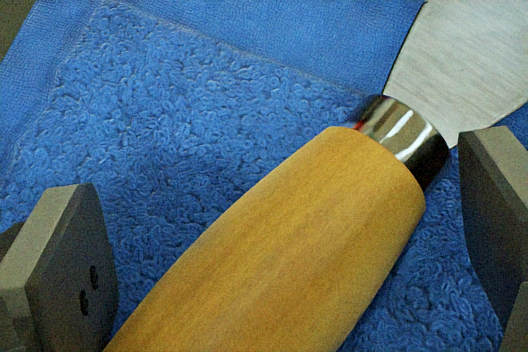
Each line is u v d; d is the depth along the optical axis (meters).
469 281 0.147
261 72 0.163
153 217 0.156
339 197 0.129
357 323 0.147
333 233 0.127
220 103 0.161
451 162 0.141
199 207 0.156
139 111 0.162
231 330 0.121
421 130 0.137
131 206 0.157
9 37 0.175
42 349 0.109
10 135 0.163
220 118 0.160
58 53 0.168
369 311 0.147
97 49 0.167
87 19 0.170
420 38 0.152
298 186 0.131
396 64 0.151
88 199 0.136
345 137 0.136
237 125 0.160
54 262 0.114
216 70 0.164
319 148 0.136
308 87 0.161
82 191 0.134
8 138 0.163
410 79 0.149
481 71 0.149
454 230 0.150
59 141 0.162
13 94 0.166
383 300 0.148
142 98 0.163
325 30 0.164
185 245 0.154
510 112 0.146
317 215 0.127
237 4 0.168
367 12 0.164
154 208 0.156
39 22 0.170
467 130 0.145
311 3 0.166
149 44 0.167
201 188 0.157
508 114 0.146
